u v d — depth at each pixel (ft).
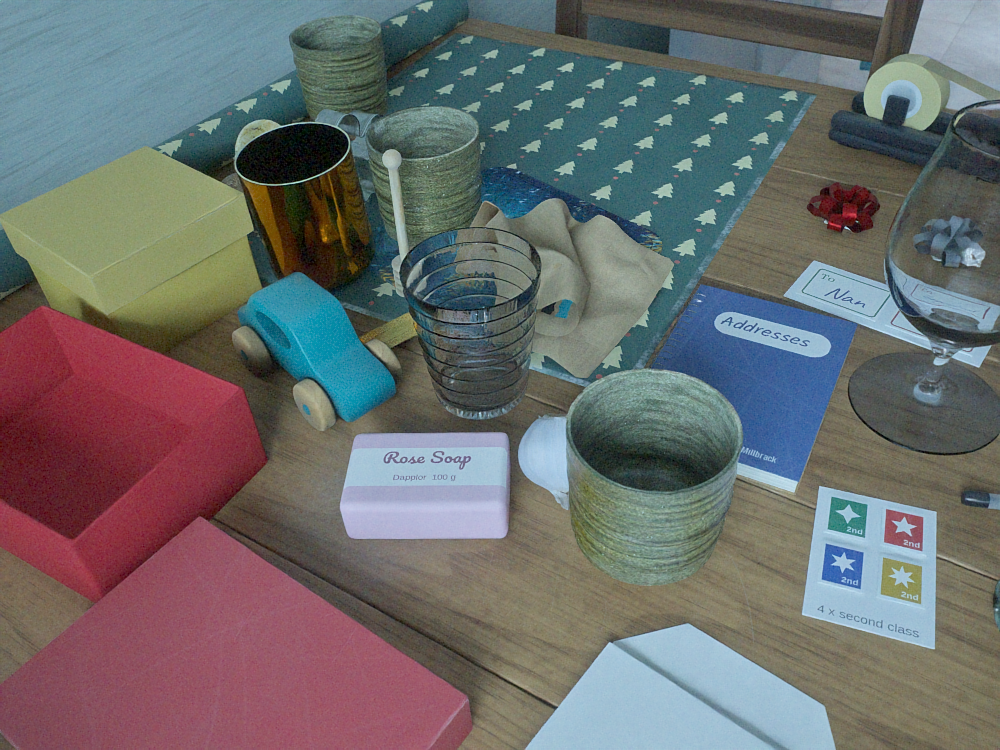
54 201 1.984
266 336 1.847
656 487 1.537
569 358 1.871
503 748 1.293
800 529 1.551
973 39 8.782
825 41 3.153
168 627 1.358
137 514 1.463
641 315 1.998
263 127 2.449
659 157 2.520
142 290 1.869
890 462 1.652
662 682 1.336
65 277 1.873
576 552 1.540
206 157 2.496
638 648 1.396
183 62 2.722
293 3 3.022
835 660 1.367
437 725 1.221
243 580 1.414
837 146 2.515
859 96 2.544
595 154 2.550
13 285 2.152
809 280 2.057
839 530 1.536
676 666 1.371
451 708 1.238
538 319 1.936
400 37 3.007
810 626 1.412
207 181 2.013
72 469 1.729
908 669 1.350
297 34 2.581
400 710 1.240
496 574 1.515
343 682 1.276
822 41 3.158
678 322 1.920
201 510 1.601
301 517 1.629
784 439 1.655
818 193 2.340
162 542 1.537
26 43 2.294
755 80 2.849
